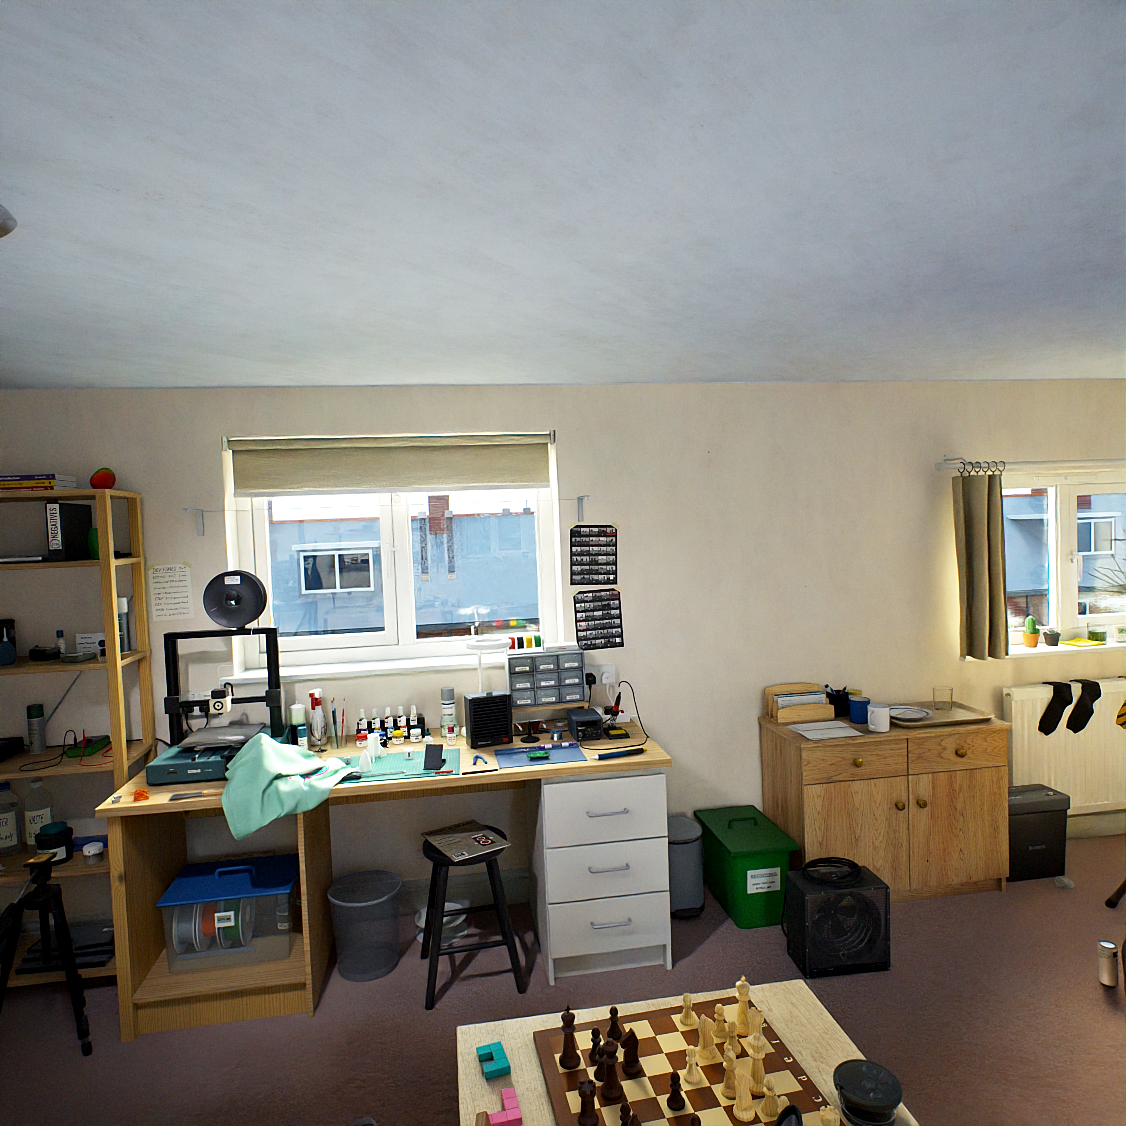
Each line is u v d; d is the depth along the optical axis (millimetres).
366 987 2640
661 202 1402
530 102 1055
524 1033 1229
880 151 1237
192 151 1153
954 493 3328
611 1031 1190
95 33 877
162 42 898
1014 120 1155
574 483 3171
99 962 2666
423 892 3124
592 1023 1227
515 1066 1154
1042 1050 2207
